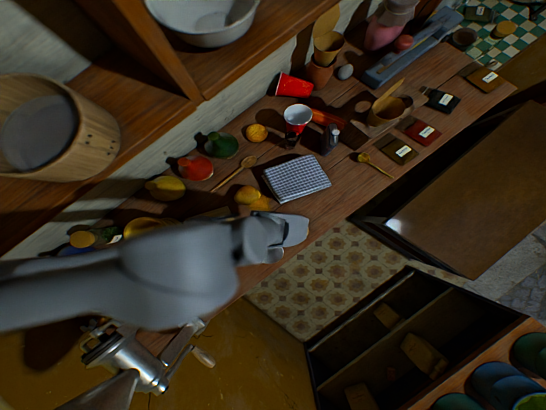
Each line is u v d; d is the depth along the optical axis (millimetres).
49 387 453
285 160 611
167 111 257
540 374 638
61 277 108
